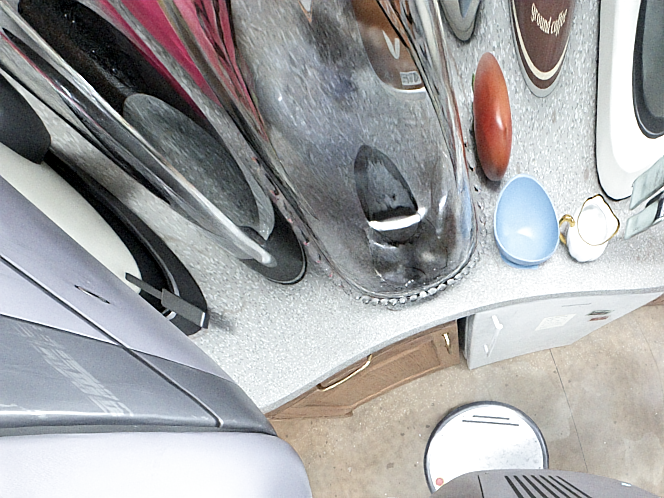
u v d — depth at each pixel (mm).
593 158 400
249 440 122
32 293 113
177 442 105
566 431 1468
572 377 1396
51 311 113
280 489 133
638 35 354
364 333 418
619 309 683
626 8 350
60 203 307
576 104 384
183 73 330
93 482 93
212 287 364
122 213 332
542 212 372
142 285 332
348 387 737
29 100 328
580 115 387
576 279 451
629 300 587
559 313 661
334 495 1340
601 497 205
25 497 89
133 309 133
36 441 95
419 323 436
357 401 1004
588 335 1341
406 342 600
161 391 115
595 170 404
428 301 424
